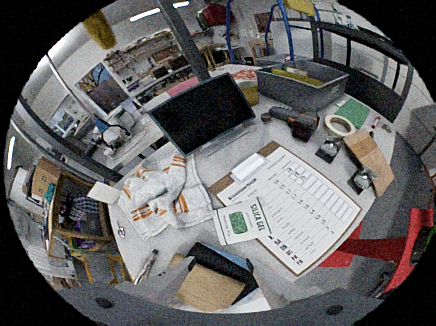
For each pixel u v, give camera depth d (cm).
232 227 25.6
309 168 28.5
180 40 23.5
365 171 18.6
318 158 29.5
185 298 17.6
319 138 32.2
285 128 37.0
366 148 24.1
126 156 53.2
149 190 32.8
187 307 16.2
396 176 60.8
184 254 25.6
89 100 189.9
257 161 32.7
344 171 25.6
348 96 38.3
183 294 17.8
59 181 73.7
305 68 45.7
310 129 27.7
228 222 26.4
